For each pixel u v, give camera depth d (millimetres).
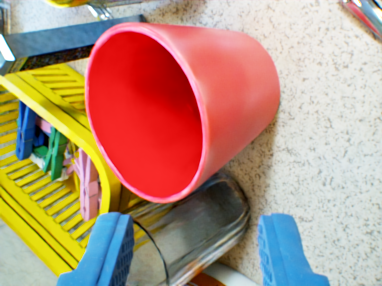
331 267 354
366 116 303
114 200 369
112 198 366
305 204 353
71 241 478
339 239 343
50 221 494
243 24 342
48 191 525
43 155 514
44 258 462
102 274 136
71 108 411
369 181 315
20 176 539
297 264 138
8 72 333
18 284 518
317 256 359
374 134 303
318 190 342
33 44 330
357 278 343
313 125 329
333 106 316
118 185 368
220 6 351
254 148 368
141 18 400
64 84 448
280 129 348
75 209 509
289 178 355
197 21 369
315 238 356
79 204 515
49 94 421
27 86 411
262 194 376
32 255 551
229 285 400
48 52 335
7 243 559
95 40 363
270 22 328
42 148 520
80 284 131
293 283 130
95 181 452
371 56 290
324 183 337
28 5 510
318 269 362
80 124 392
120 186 379
